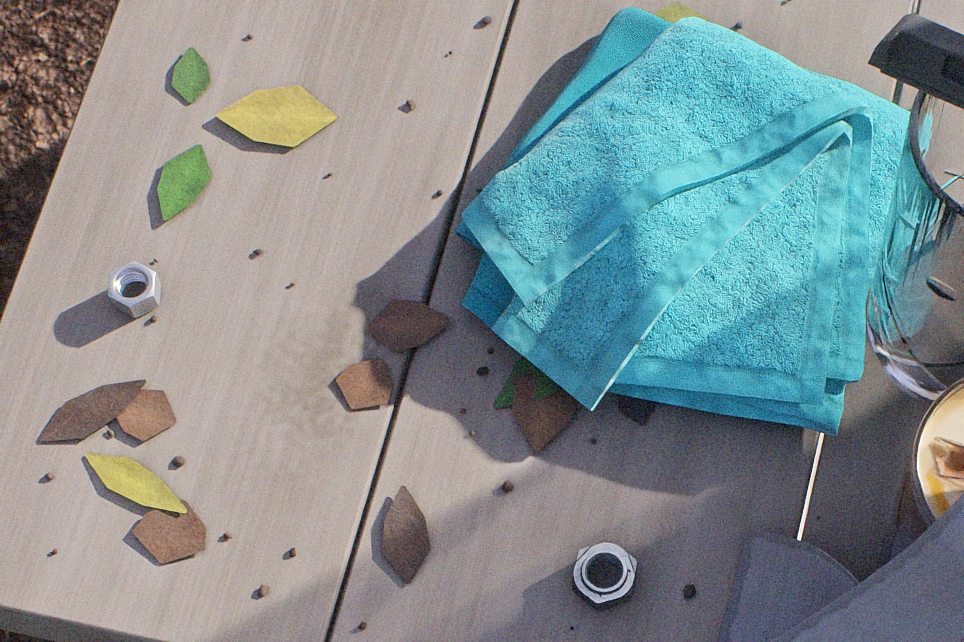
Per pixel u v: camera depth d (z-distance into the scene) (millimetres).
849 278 784
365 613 764
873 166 801
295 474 783
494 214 791
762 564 764
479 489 780
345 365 798
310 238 817
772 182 787
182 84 840
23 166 1635
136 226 820
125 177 827
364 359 799
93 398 792
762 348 768
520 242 784
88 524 777
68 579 769
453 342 801
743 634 757
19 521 778
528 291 778
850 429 786
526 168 792
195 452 786
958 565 625
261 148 831
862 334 777
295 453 786
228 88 841
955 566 626
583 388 776
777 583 762
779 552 761
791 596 760
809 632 708
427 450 786
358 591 767
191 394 795
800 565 757
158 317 806
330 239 817
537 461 784
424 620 763
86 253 816
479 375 796
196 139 833
